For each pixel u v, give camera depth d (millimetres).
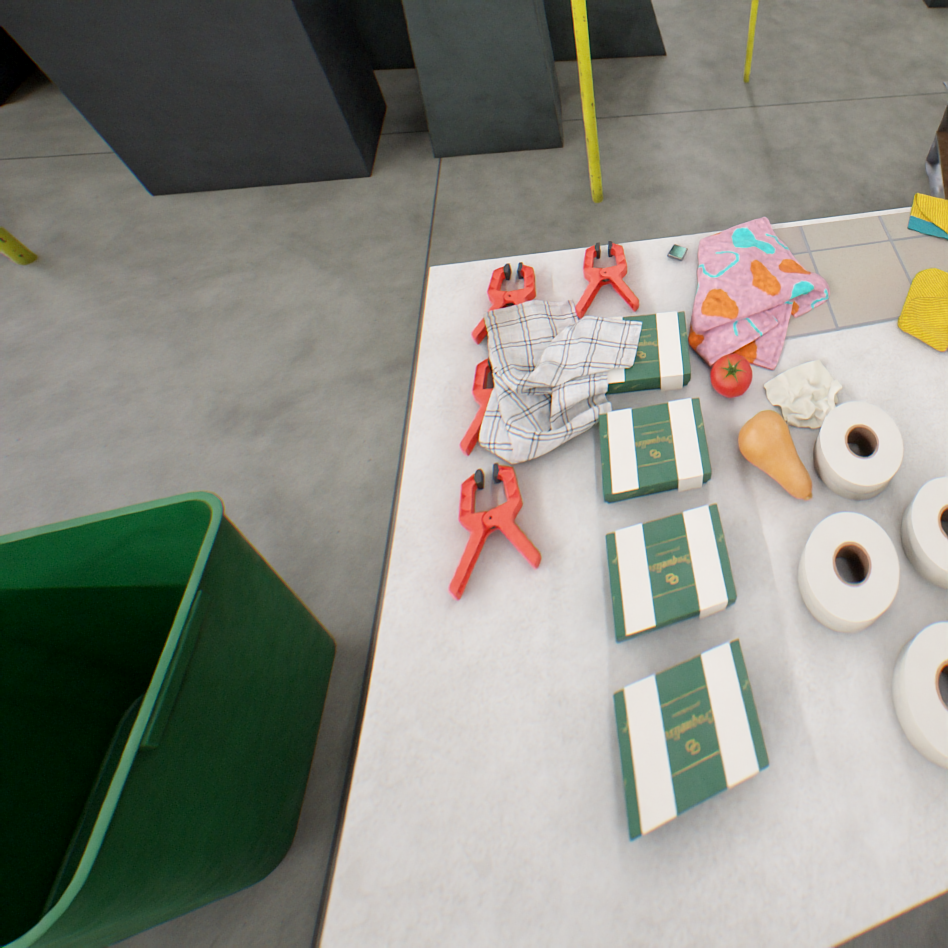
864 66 2921
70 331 1654
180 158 1896
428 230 1995
